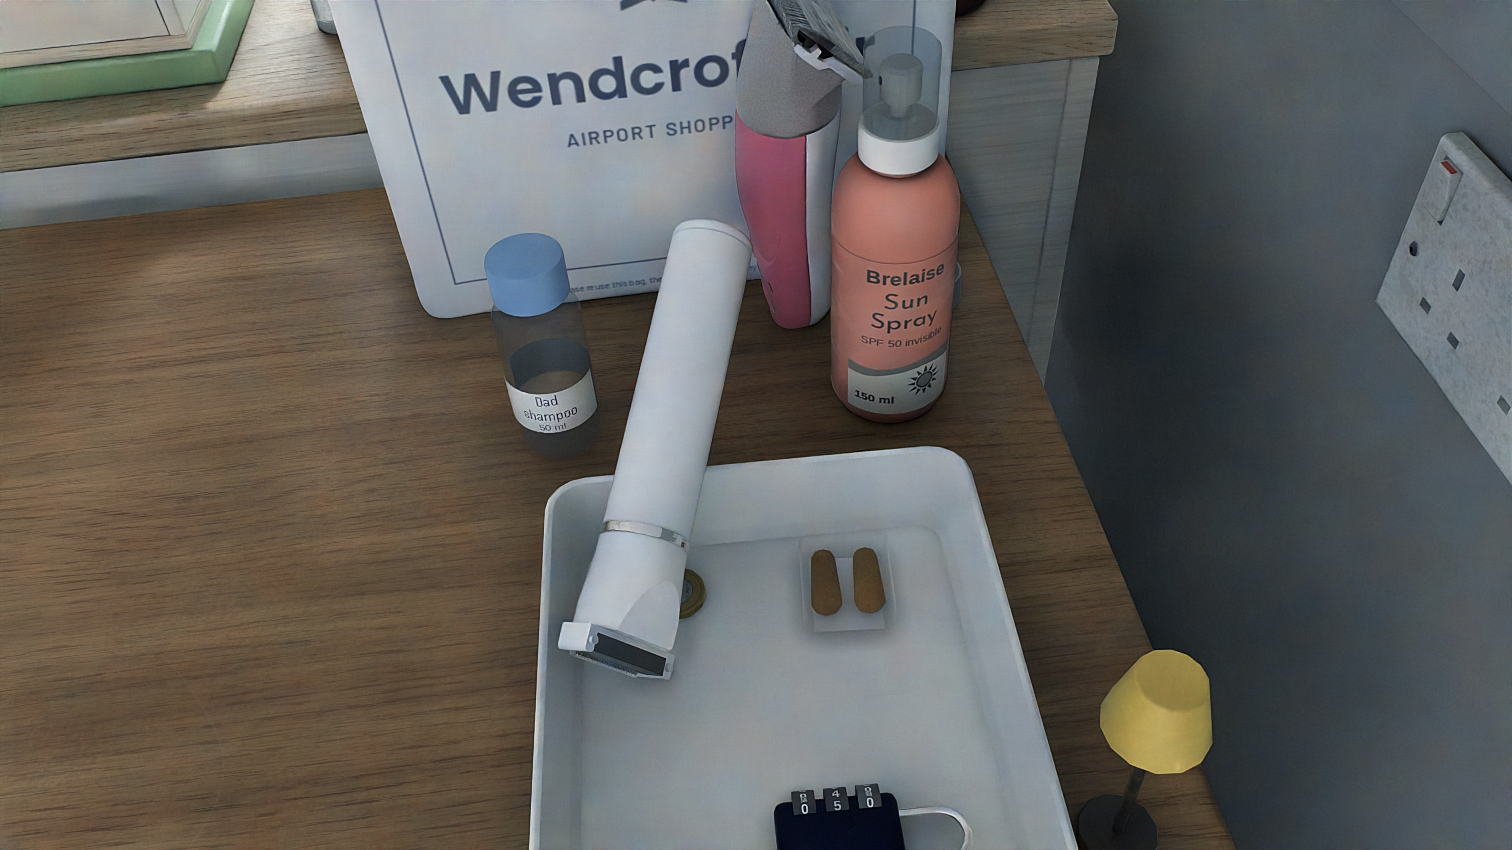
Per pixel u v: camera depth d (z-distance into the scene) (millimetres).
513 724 436
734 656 447
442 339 586
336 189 714
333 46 712
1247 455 718
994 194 770
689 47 509
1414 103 520
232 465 534
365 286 618
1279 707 714
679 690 438
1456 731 542
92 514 517
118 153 679
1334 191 591
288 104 671
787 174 483
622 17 495
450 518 506
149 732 441
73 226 669
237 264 636
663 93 522
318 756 431
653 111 527
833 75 450
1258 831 762
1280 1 619
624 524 424
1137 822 393
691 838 398
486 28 492
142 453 542
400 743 433
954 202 461
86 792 425
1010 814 398
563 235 569
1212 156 717
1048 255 808
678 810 405
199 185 701
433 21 487
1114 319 911
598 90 517
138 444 546
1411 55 518
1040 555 477
